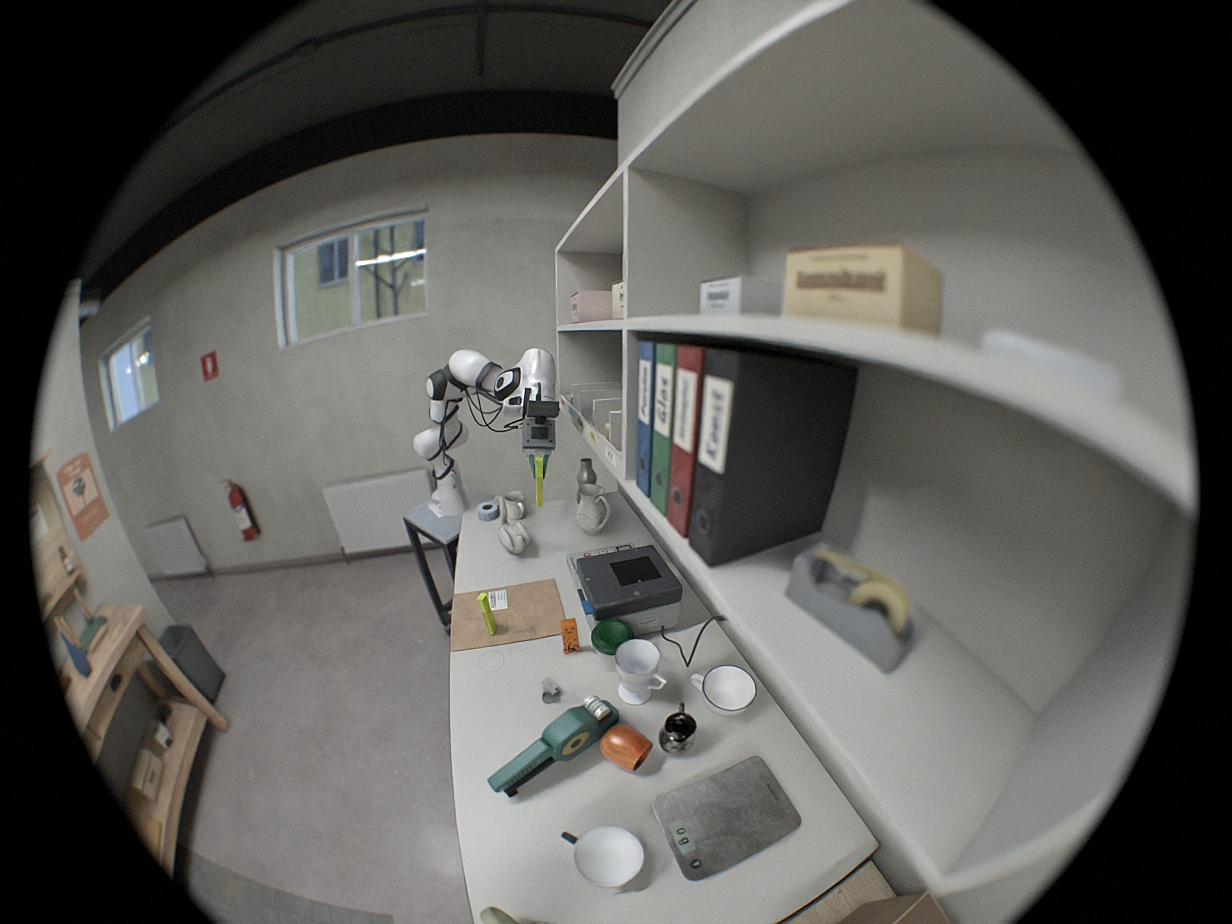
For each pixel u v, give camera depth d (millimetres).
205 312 1083
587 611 709
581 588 819
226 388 1418
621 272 1060
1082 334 79
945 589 273
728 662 711
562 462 2621
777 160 297
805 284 252
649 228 440
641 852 329
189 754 448
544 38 731
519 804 424
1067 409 53
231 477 1675
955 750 144
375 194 1328
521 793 444
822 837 323
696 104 206
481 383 956
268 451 1761
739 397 312
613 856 346
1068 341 97
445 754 1158
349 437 1994
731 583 378
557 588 940
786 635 303
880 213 247
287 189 1000
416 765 1076
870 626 254
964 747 142
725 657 725
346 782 891
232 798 501
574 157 1619
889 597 250
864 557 397
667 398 442
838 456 408
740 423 326
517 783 445
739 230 474
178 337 1009
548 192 1708
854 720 206
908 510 324
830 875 253
